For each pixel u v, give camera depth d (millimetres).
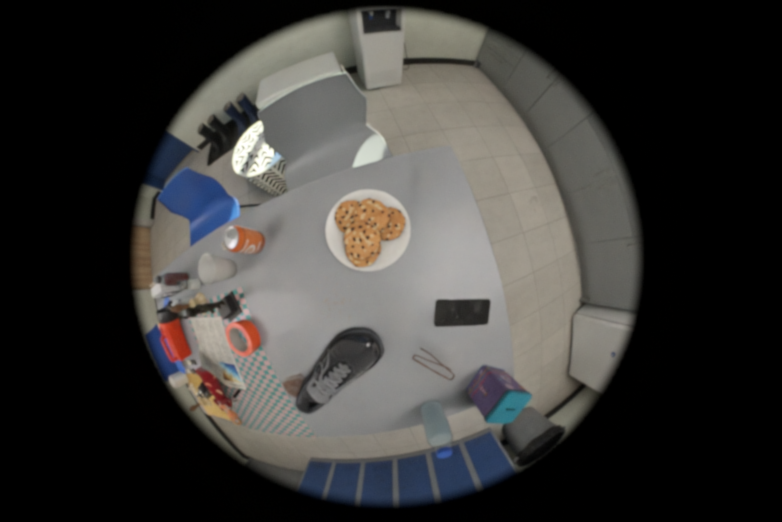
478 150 1253
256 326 485
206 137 1049
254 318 486
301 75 855
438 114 1266
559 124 835
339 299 487
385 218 461
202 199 701
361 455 1168
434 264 488
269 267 491
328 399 380
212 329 483
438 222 492
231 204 773
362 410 474
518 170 1247
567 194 1153
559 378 1177
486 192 1241
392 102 1273
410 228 472
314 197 496
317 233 493
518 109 1221
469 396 473
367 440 1177
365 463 1077
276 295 488
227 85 756
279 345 483
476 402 393
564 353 1188
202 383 410
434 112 1267
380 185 496
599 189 738
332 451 1170
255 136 808
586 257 1059
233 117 1057
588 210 924
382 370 479
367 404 475
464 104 1271
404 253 490
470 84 1283
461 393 474
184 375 460
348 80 488
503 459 682
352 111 656
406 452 1168
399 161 498
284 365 481
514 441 866
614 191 590
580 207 1004
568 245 1224
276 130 577
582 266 1172
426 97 1274
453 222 492
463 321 474
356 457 1166
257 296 488
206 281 394
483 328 481
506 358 477
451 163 498
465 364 478
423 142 1257
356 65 1194
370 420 473
